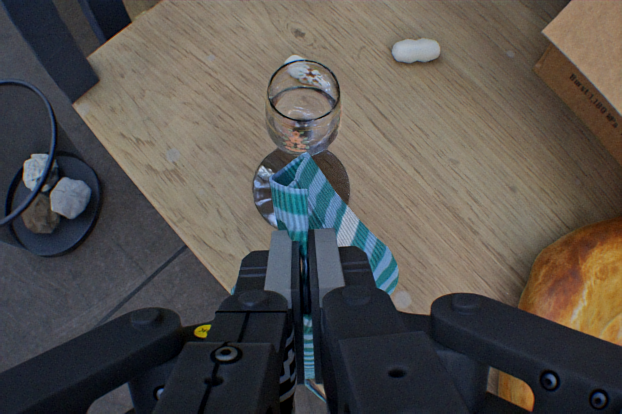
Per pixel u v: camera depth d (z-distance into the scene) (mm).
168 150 384
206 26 416
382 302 92
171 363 85
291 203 125
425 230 371
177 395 61
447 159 386
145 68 404
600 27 250
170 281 966
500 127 395
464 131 393
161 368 84
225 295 961
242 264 124
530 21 427
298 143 256
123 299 954
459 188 380
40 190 718
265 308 92
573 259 323
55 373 72
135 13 880
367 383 62
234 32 415
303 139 252
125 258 976
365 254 126
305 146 259
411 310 355
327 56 409
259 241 366
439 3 428
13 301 944
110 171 1025
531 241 370
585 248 325
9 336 923
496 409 89
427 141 390
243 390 62
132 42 412
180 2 424
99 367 75
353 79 404
